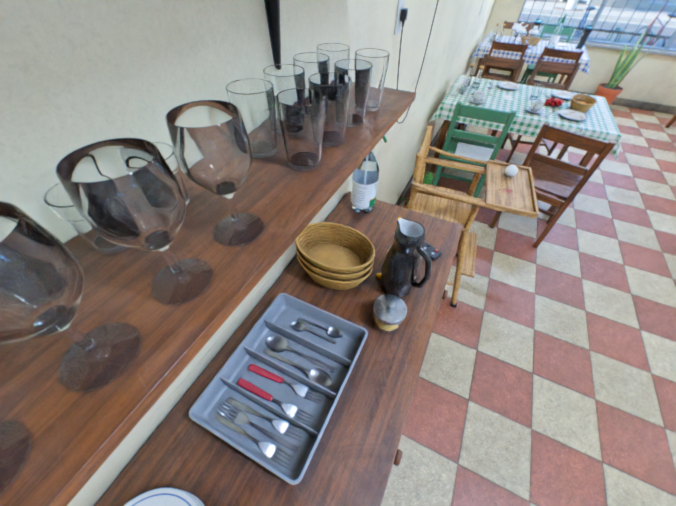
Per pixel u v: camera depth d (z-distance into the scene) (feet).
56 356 0.857
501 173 5.118
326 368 2.339
